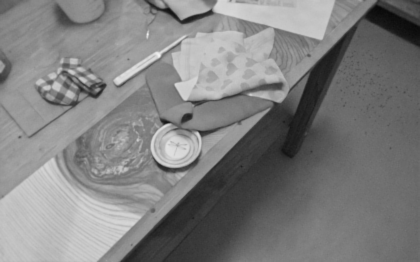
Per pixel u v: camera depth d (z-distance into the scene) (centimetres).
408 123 173.3
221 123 69.3
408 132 170.8
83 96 74.4
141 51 80.8
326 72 109.7
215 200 131.2
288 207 153.8
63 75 72.8
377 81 186.1
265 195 156.7
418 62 191.8
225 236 148.2
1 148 69.1
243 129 70.2
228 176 135.8
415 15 176.1
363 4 86.9
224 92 71.1
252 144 142.4
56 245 59.7
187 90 73.3
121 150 68.2
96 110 73.1
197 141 66.9
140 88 75.5
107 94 75.0
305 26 83.3
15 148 69.1
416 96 181.0
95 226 61.1
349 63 192.4
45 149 68.8
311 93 121.9
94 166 66.7
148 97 74.3
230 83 71.4
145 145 68.7
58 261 58.4
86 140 69.5
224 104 72.0
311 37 81.7
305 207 153.6
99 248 59.3
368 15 210.0
